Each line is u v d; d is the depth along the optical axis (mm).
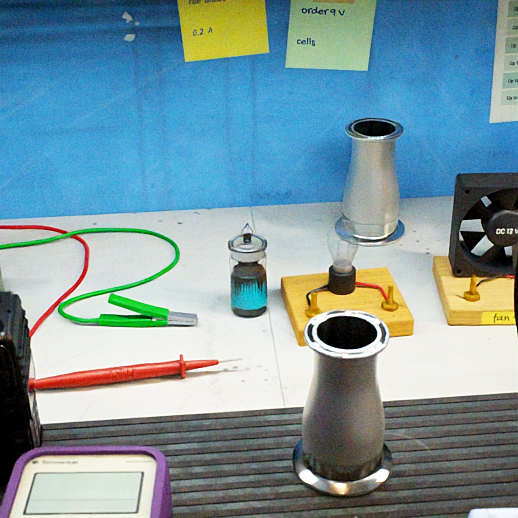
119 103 887
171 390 699
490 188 753
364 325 591
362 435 587
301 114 907
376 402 589
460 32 881
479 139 936
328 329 594
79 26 848
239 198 945
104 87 878
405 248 870
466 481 611
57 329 768
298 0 852
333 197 954
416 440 645
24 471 567
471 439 645
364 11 862
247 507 595
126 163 917
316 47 874
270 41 870
